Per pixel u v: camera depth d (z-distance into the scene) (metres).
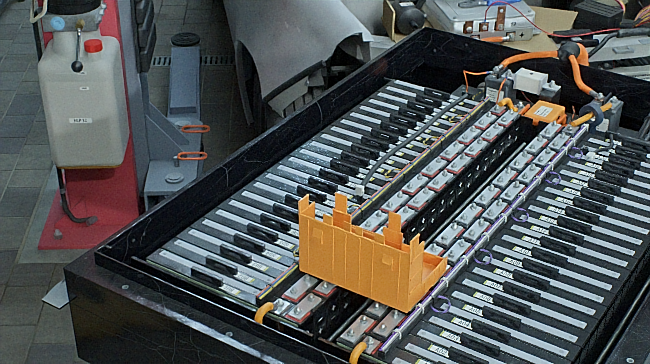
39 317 2.769
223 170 1.780
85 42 2.603
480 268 1.559
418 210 1.700
